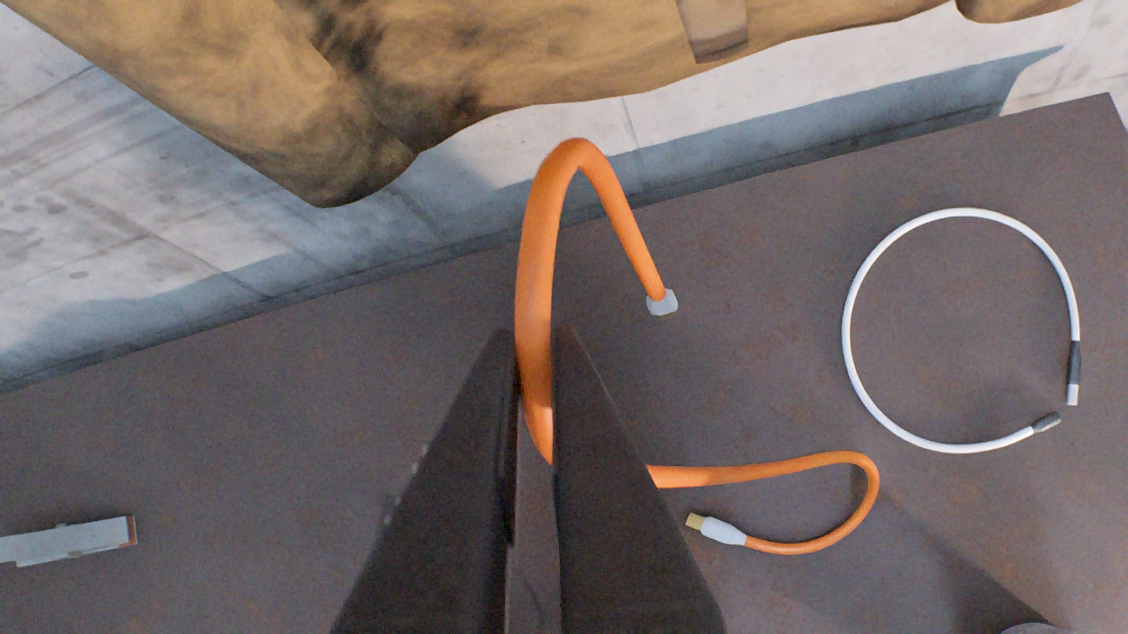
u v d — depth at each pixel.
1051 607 0.528
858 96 0.667
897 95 0.676
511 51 0.376
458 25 0.353
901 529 0.566
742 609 0.576
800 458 0.462
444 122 0.430
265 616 0.651
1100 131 0.597
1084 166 0.594
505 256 0.680
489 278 0.678
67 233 0.608
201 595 0.668
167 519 0.692
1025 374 0.570
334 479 0.666
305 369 0.696
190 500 0.692
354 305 0.700
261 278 0.782
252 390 0.703
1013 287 0.587
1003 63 0.648
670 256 0.650
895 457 0.578
